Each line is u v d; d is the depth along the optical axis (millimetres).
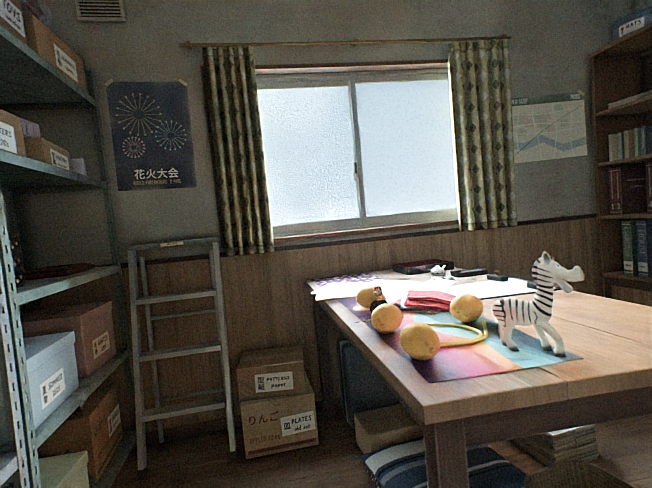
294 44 2010
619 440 1709
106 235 1951
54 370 1328
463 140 2172
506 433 713
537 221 2344
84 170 1784
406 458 1484
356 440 1843
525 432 720
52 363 1319
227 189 1980
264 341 2102
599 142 2337
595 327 929
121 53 1928
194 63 1986
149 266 1988
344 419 2067
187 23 1973
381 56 2146
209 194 2024
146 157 1965
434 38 2192
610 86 2332
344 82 2237
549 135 2335
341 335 2173
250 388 1829
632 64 2349
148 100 1956
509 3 2257
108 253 1956
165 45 1960
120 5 1907
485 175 2236
